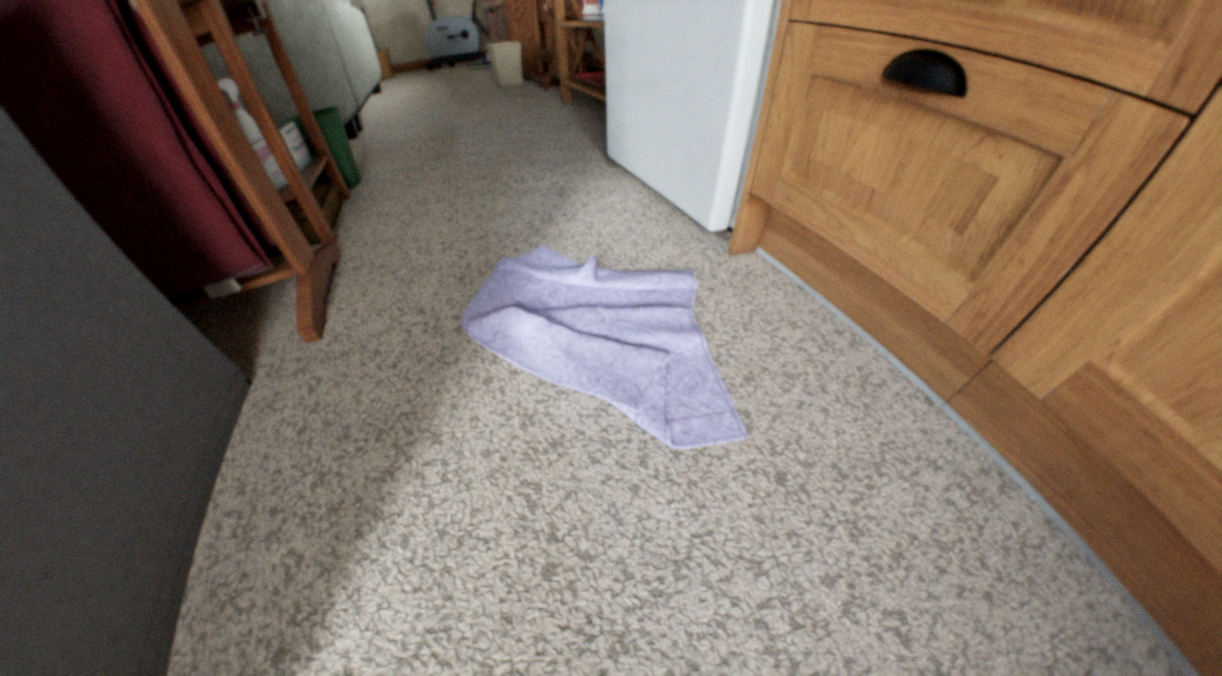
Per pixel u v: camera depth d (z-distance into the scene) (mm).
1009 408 387
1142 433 223
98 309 319
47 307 261
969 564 333
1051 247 268
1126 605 262
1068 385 280
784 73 484
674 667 303
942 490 396
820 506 401
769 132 557
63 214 283
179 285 580
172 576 329
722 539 385
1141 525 255
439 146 1432
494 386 550
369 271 789
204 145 498
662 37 657
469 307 674
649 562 373
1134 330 220
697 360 563
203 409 452
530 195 1017
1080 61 196
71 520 243
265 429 504
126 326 354
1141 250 202
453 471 456
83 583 233
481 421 507
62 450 253
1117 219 221
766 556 368
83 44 300
